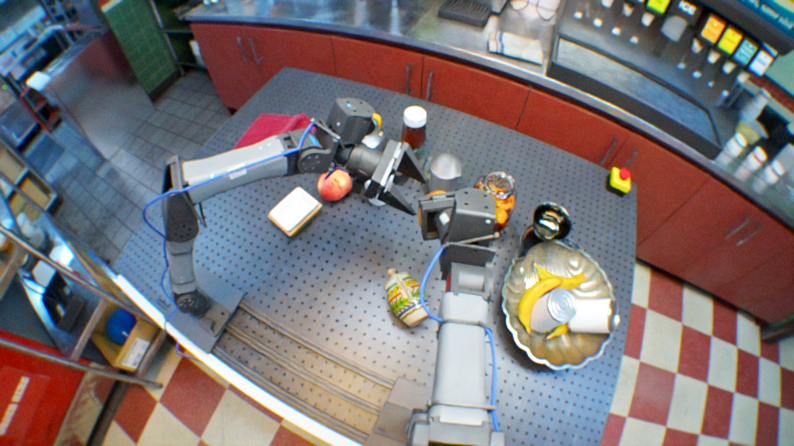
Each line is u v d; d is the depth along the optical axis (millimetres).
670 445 1040
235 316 780
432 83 1270
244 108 1188
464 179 996
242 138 1096
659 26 803
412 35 1126
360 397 688
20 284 931
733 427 997
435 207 557
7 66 1734
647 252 1404
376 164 601
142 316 1062
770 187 795
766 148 927
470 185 985
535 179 999
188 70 2607
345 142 569
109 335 1097
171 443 1113
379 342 755
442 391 302
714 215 999
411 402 659
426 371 719
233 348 737
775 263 909
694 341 1312
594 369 696
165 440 1115
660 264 1412
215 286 793
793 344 1158
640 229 1319
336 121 555
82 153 2122
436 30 1151
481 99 1228
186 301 646
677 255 1296
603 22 925
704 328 1342
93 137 1814
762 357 1170
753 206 836
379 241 891
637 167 1086
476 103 1255
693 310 1408
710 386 1158
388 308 798
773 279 970
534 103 1125
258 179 527
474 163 1029
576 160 1045
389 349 746
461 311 384
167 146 2075
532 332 739
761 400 1030
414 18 1207
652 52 849
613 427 1149
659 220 1212
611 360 703
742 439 943
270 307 795
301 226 888
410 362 730
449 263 475
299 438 1191
